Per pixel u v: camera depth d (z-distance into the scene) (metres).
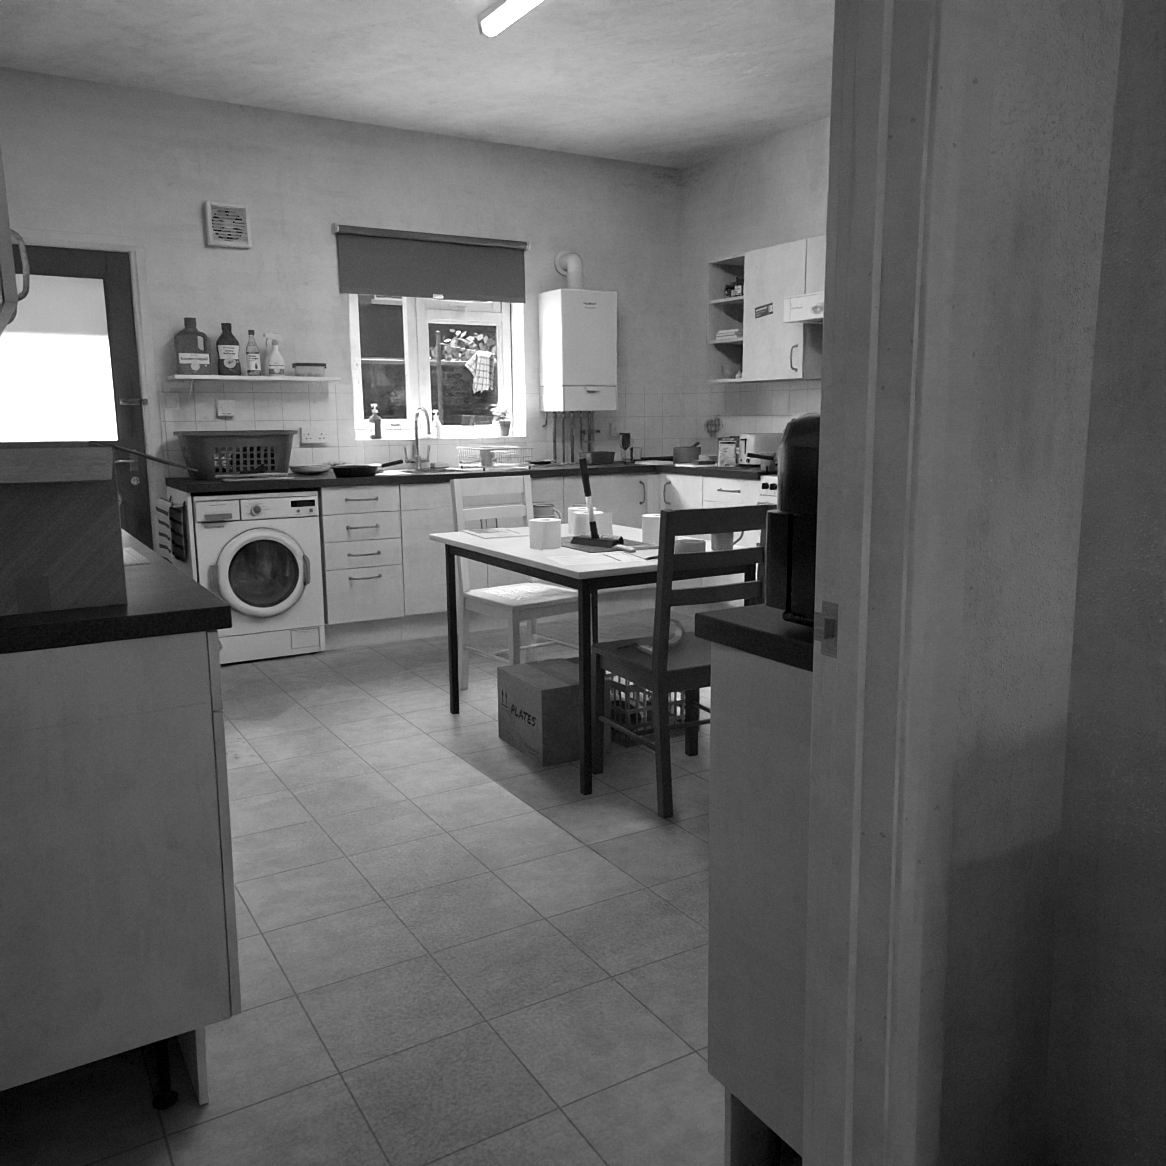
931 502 0.991
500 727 3.860
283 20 4.150
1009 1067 1.203
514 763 3.599
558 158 6.213
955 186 0.943
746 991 1.578
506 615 4.201
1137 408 1.073
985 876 1.134
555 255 6.289
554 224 6.258
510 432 6.474
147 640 1.694
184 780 1.756
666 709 3.080
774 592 1.489
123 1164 1.717
